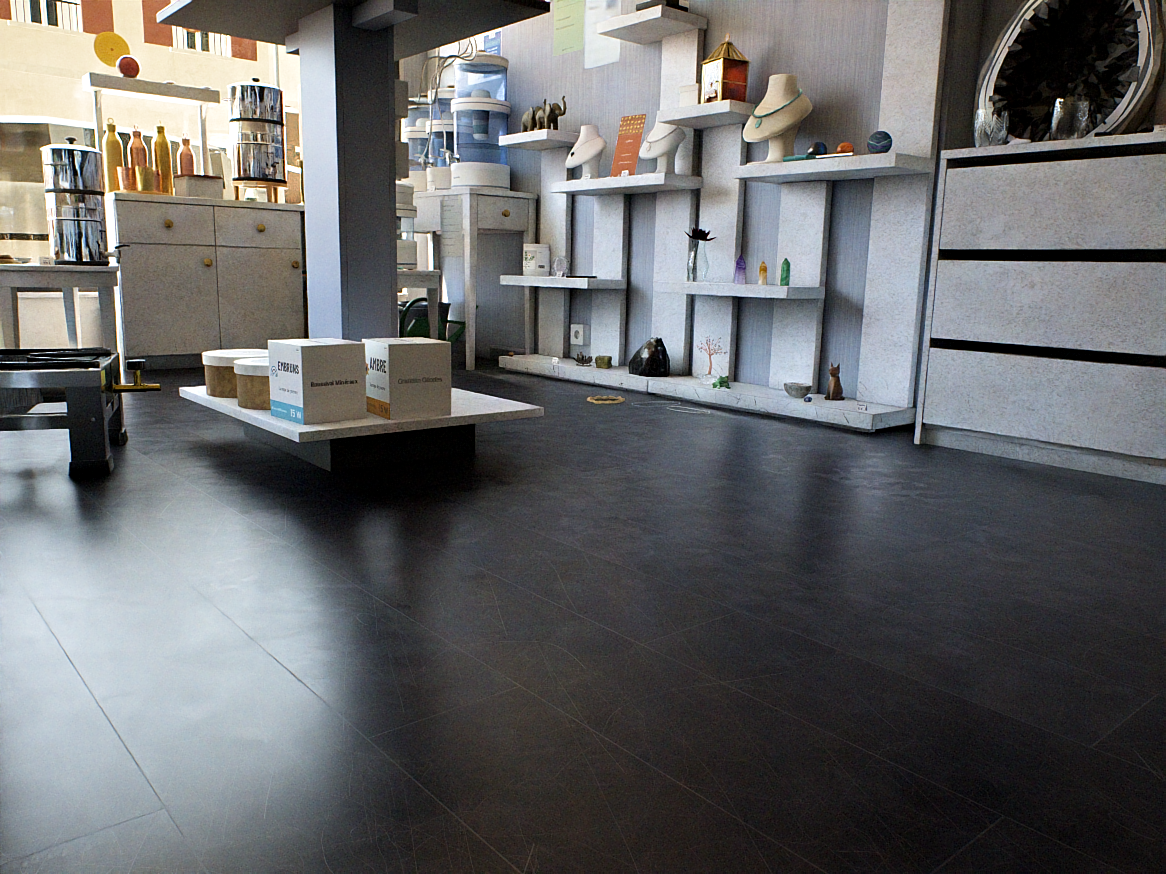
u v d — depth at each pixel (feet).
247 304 12.739
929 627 3.906
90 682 3.210
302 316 13.285
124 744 2.808
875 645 3.702
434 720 3.003
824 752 2.864
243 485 6.065
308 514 5.410
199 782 2.614
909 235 8.806
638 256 11.889
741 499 6.025
